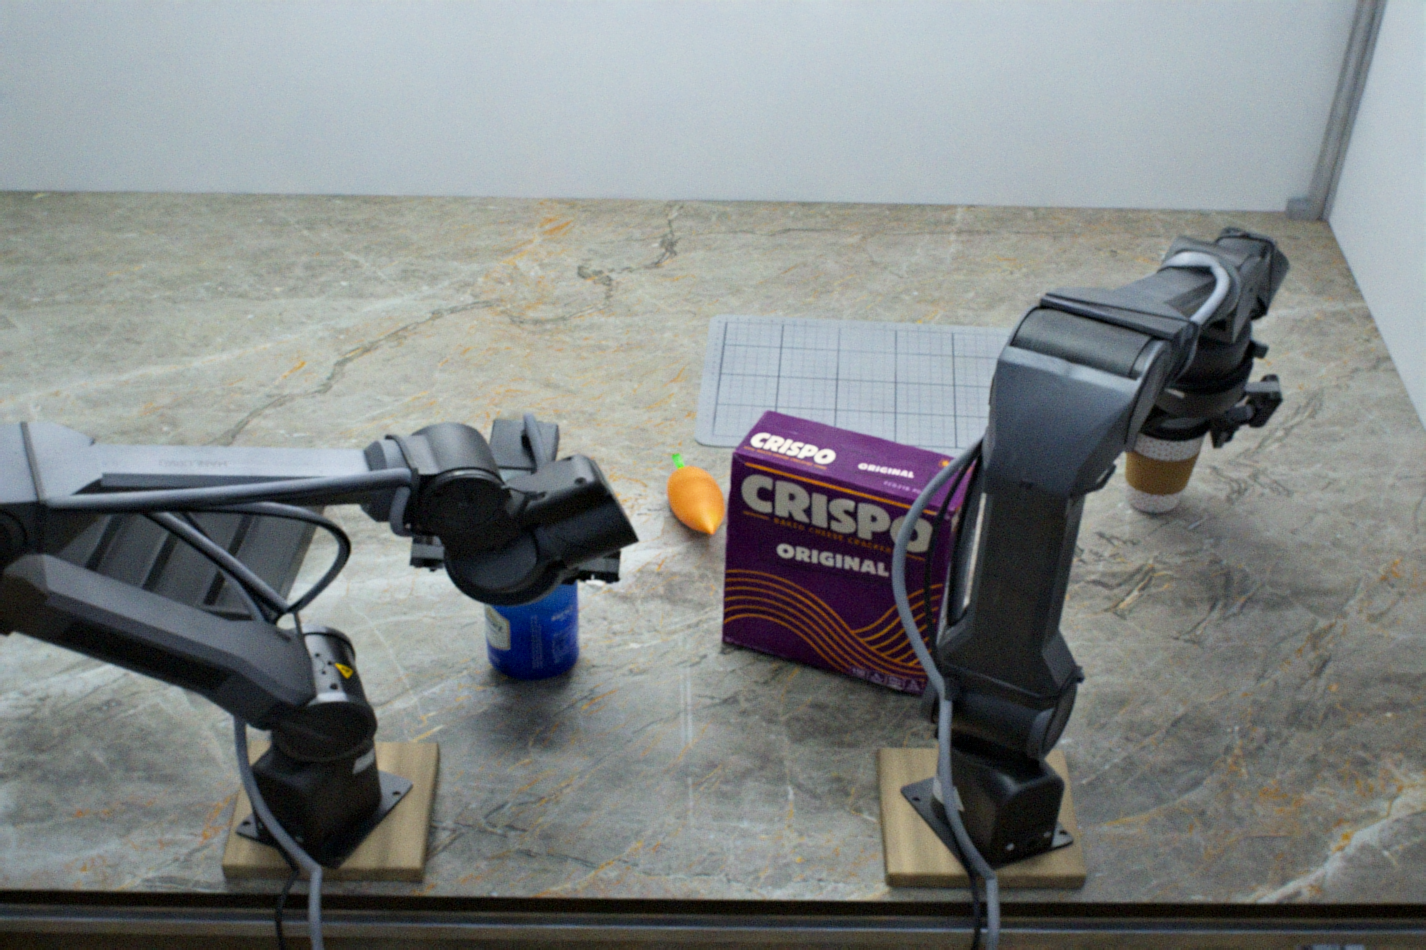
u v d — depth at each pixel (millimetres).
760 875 1463
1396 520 1799
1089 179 2188
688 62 2090
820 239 2146
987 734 1400
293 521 1760
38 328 1985
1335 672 1643
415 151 2160
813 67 2095
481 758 1547
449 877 1455
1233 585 1725
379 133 2145
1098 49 2081
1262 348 1581
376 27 2061
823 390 1928
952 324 2026
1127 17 2057
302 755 1388
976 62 2091
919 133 2148
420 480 1281
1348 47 2073
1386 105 2022
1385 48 2026
